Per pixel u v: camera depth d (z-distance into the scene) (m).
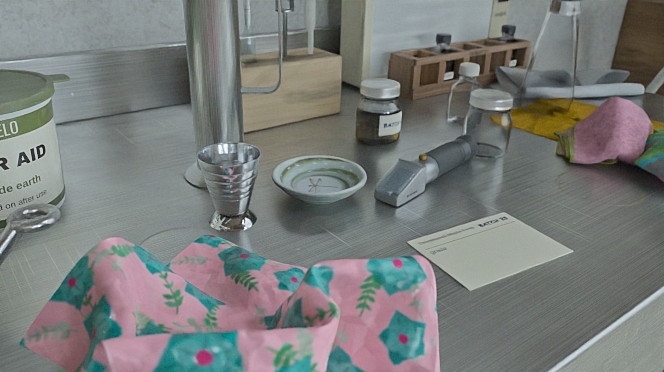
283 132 0.736
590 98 0.924
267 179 0.601
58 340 0.337
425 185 0.598
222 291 0.411
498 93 0.671
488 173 0.632
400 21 0.926
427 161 0.585
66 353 0.337
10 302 0.400
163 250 0.467
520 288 0.432
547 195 0.584
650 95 0.949
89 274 0.336
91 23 0.755
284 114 0.755
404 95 0.896
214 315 0.378
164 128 0.737
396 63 0.888
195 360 0.252
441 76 0.905
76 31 0.747
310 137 0.722
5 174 0.466
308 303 0.299
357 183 0.562
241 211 0.500
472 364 0.356
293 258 0.461
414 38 0.960
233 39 0.536
